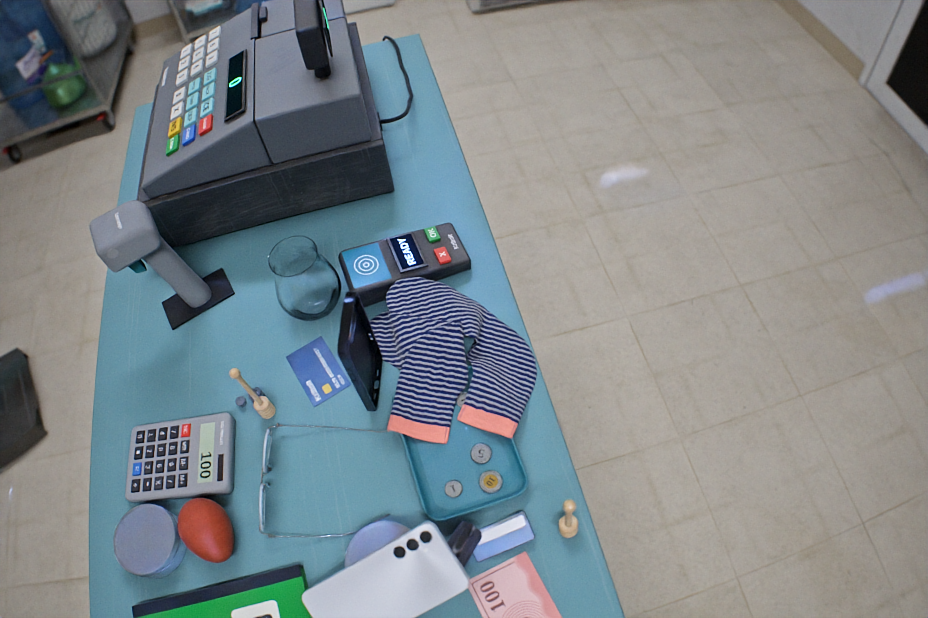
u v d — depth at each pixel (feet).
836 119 7.475
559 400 5.509
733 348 5.683
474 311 2.499
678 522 4.816
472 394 2.336
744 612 4.349
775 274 6.128
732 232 6.466
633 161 7.133
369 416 2.353
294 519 2.135
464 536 1.781
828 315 5.811
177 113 2.706
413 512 2.135
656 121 7.520
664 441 5.223
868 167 6.955
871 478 4.842
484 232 2.829
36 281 6.688
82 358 6.025
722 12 8.996
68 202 7.431
